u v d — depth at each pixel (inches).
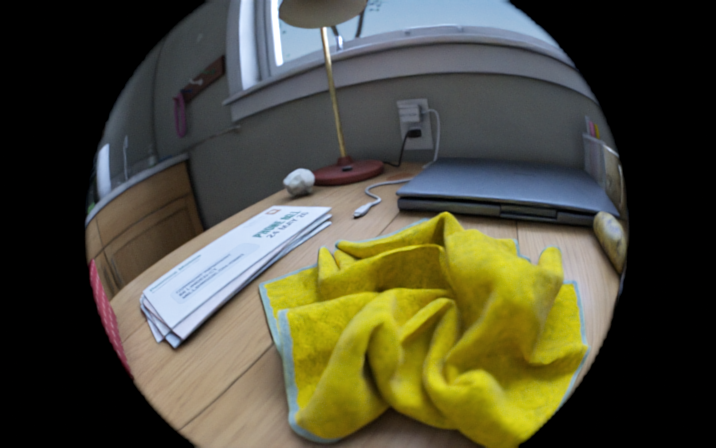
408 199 12.19
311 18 12.55
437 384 3.36
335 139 25.92
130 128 40.01
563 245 7.30
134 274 31.98
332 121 25.17
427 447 2.91
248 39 26.15
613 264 4.72
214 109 32.96
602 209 6.84
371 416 3.41
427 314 4.45
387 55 19.05
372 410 3.43
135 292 8.63
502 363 3.62
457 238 5.44
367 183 18.21
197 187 44.04
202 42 28.41
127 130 39.08
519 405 2.60
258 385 4.70
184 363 5.09
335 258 8.65
